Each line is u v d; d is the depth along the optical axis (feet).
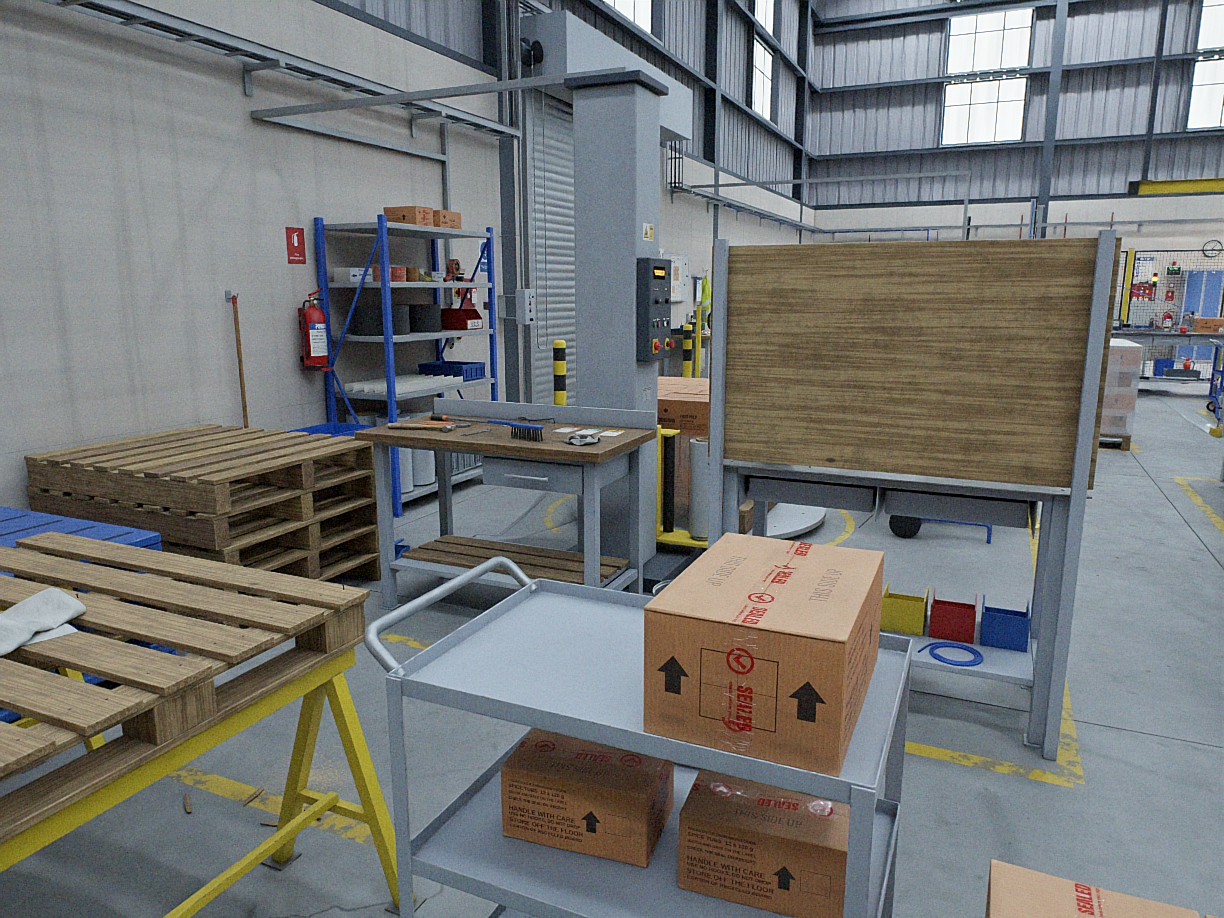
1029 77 55.652
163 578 6.973
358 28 18.041
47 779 4.664
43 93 12.302
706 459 13.957
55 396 12.811
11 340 12.173
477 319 20.197
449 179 21.168
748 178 48.428
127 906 6.577
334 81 17.016
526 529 16.837
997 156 57.710
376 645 4.560
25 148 12.138
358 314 17.459
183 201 14.538
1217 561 14.871
